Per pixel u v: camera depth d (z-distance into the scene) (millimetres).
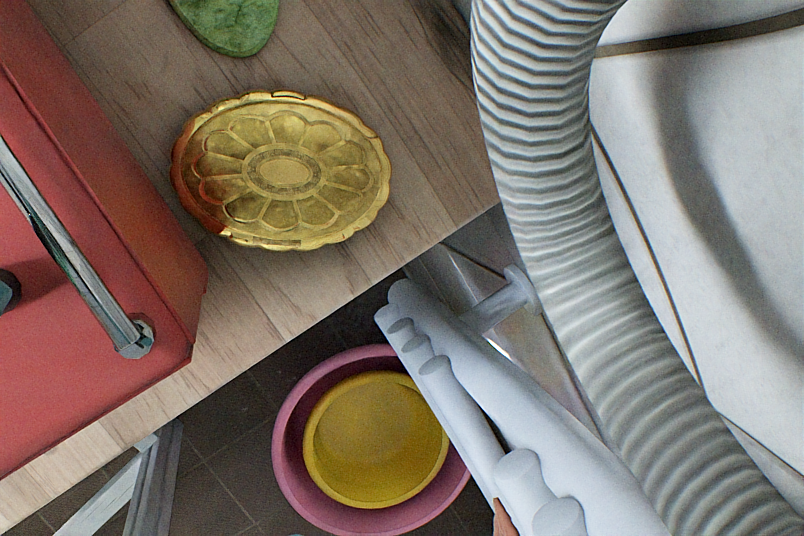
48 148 153
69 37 245
